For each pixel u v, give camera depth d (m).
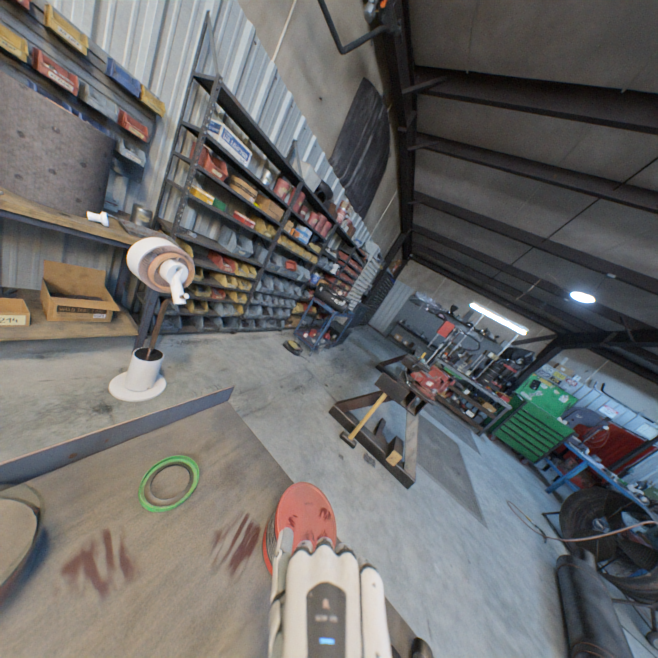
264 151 1.821
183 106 1.292
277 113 1.782
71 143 0.822
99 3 0.953
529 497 2.979
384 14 1.651
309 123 2.191
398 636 0.337
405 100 2.765
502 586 1.486
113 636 0.218
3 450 0.811
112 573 0.249
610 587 2.167
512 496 2.730
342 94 2.275
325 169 2.541
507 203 3.673
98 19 0.975
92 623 0.218
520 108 2.240
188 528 0.315
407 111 2.930
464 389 4.376
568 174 2.714
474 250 5.582
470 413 4.280
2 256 1.155
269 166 1.996
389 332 8.400
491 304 7.430
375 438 1.990
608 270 3.542
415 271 8.548
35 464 0.268
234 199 1.926
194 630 0.246
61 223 0.866
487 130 2.860
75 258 1.372
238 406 1.601
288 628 0.126
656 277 3.295
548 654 1.253
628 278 3.444
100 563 0.250
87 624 0.216
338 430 1.992
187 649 0.233
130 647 0.218
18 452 0.827
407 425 1.788
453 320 7.816
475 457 3.169
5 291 1.158
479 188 3.743
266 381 2.044
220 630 0.255
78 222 0.900
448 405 4.361
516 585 1.557
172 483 0.350
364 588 0.145
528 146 2.741
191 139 1.463
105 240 1.020
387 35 2.032
